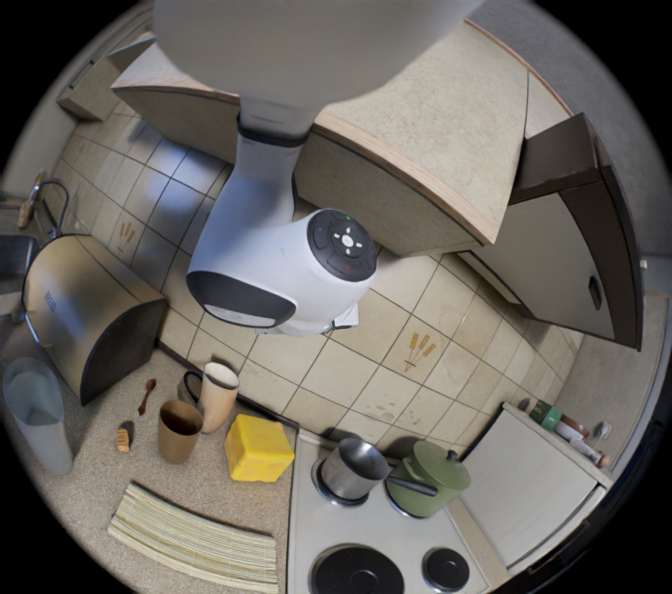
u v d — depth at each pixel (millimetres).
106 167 402
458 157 205
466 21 152
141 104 212
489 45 174
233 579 88
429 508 350
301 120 131
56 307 176
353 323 326
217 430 391
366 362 553
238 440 321
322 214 173
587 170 91
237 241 169
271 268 168
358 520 317
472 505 416
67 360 171
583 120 75
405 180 218
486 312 571
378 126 194
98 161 388
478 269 526
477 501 413
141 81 138
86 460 104
